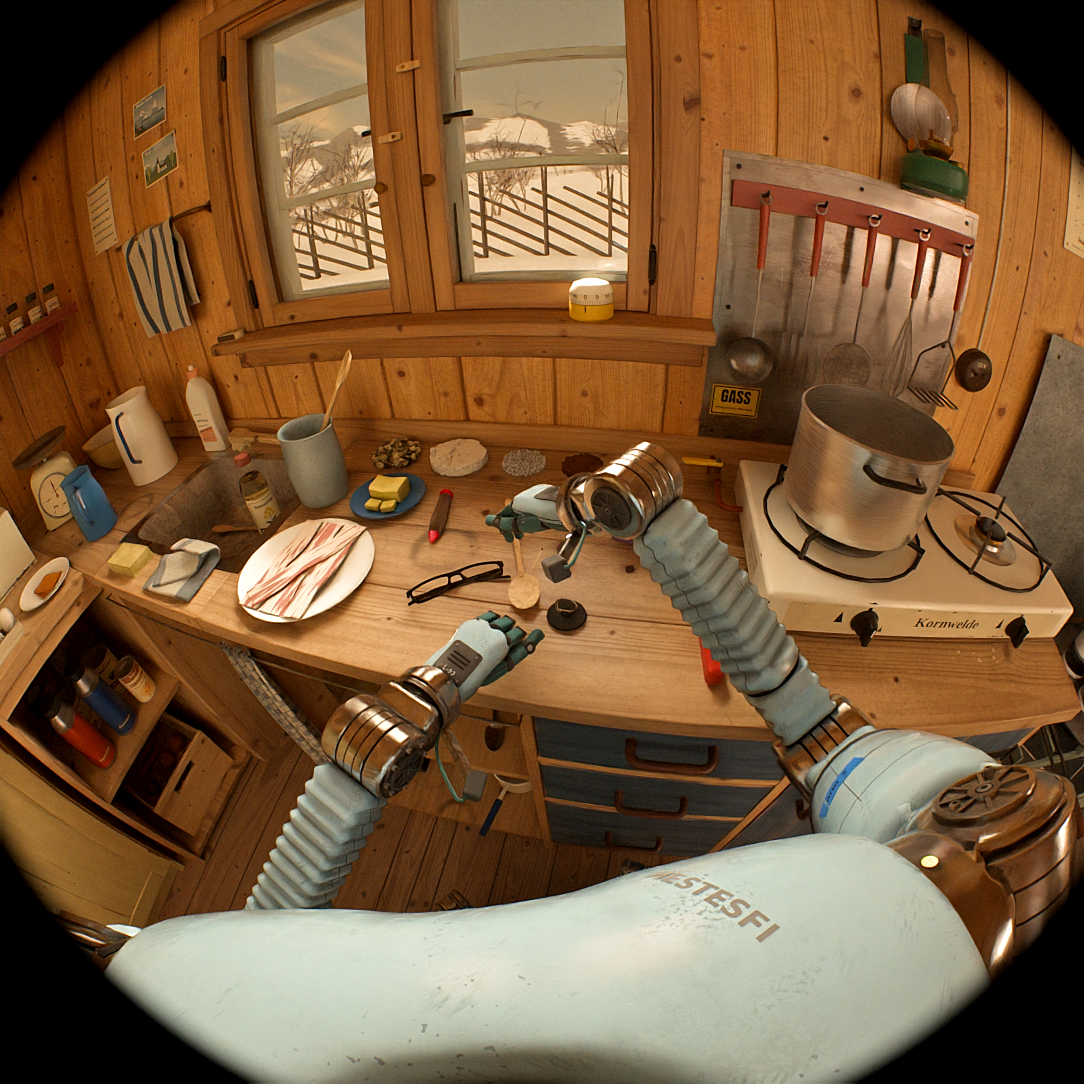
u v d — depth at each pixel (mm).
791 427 811
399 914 121
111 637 992
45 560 701
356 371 923
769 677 375
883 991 53
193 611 608
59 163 566
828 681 495
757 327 716
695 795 677
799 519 614
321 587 646
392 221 717
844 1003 54
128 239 701
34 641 533
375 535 744
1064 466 643
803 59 420
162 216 726
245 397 1018
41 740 628
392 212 707
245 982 65
